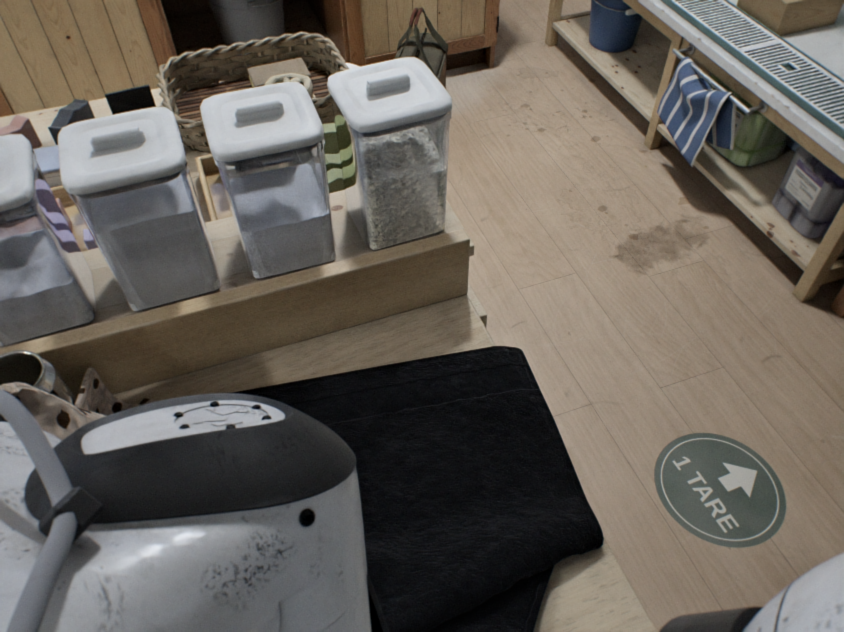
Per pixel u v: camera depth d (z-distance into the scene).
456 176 2.411
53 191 1.091
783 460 1.681
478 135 2.567
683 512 1.596
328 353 0.789
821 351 1.893
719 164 2.262
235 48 1.316
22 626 0.156
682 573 1.506
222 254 0.861
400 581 0.595
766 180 2.205
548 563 0.611
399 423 0.722
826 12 2.075
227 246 0.870
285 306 0.751
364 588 0.271
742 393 1.807
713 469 1.666
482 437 0.710
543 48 2.970
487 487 0.674
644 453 1.697
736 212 2.267
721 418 1.759
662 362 1.876
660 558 1.528
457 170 2.433
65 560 0.199
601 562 0.629
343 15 2.502
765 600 1.469
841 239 1.832
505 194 2.344
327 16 2.727
